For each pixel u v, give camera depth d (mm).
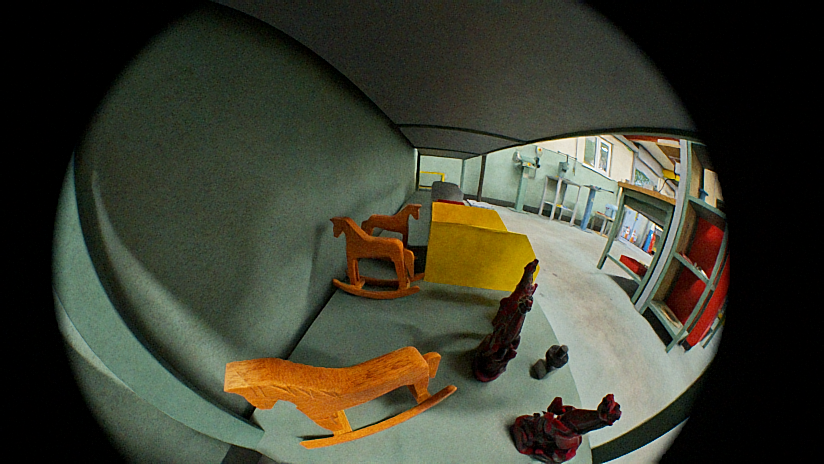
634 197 562
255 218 254
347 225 434
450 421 219
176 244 127
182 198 123
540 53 76
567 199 2624
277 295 334
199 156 126
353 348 354
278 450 150
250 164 214
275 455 140
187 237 142
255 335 272
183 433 71
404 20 82
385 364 163
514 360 312
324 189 447
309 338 366
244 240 240
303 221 389
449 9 52
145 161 58
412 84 286
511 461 131
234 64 90
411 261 450
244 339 245
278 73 170
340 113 412
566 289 811
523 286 374
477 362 301
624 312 553
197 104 85
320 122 346
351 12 63
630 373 247
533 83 159
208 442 103
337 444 181
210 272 183
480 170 2685
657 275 376
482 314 445
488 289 541
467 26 76
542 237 1641
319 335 377
